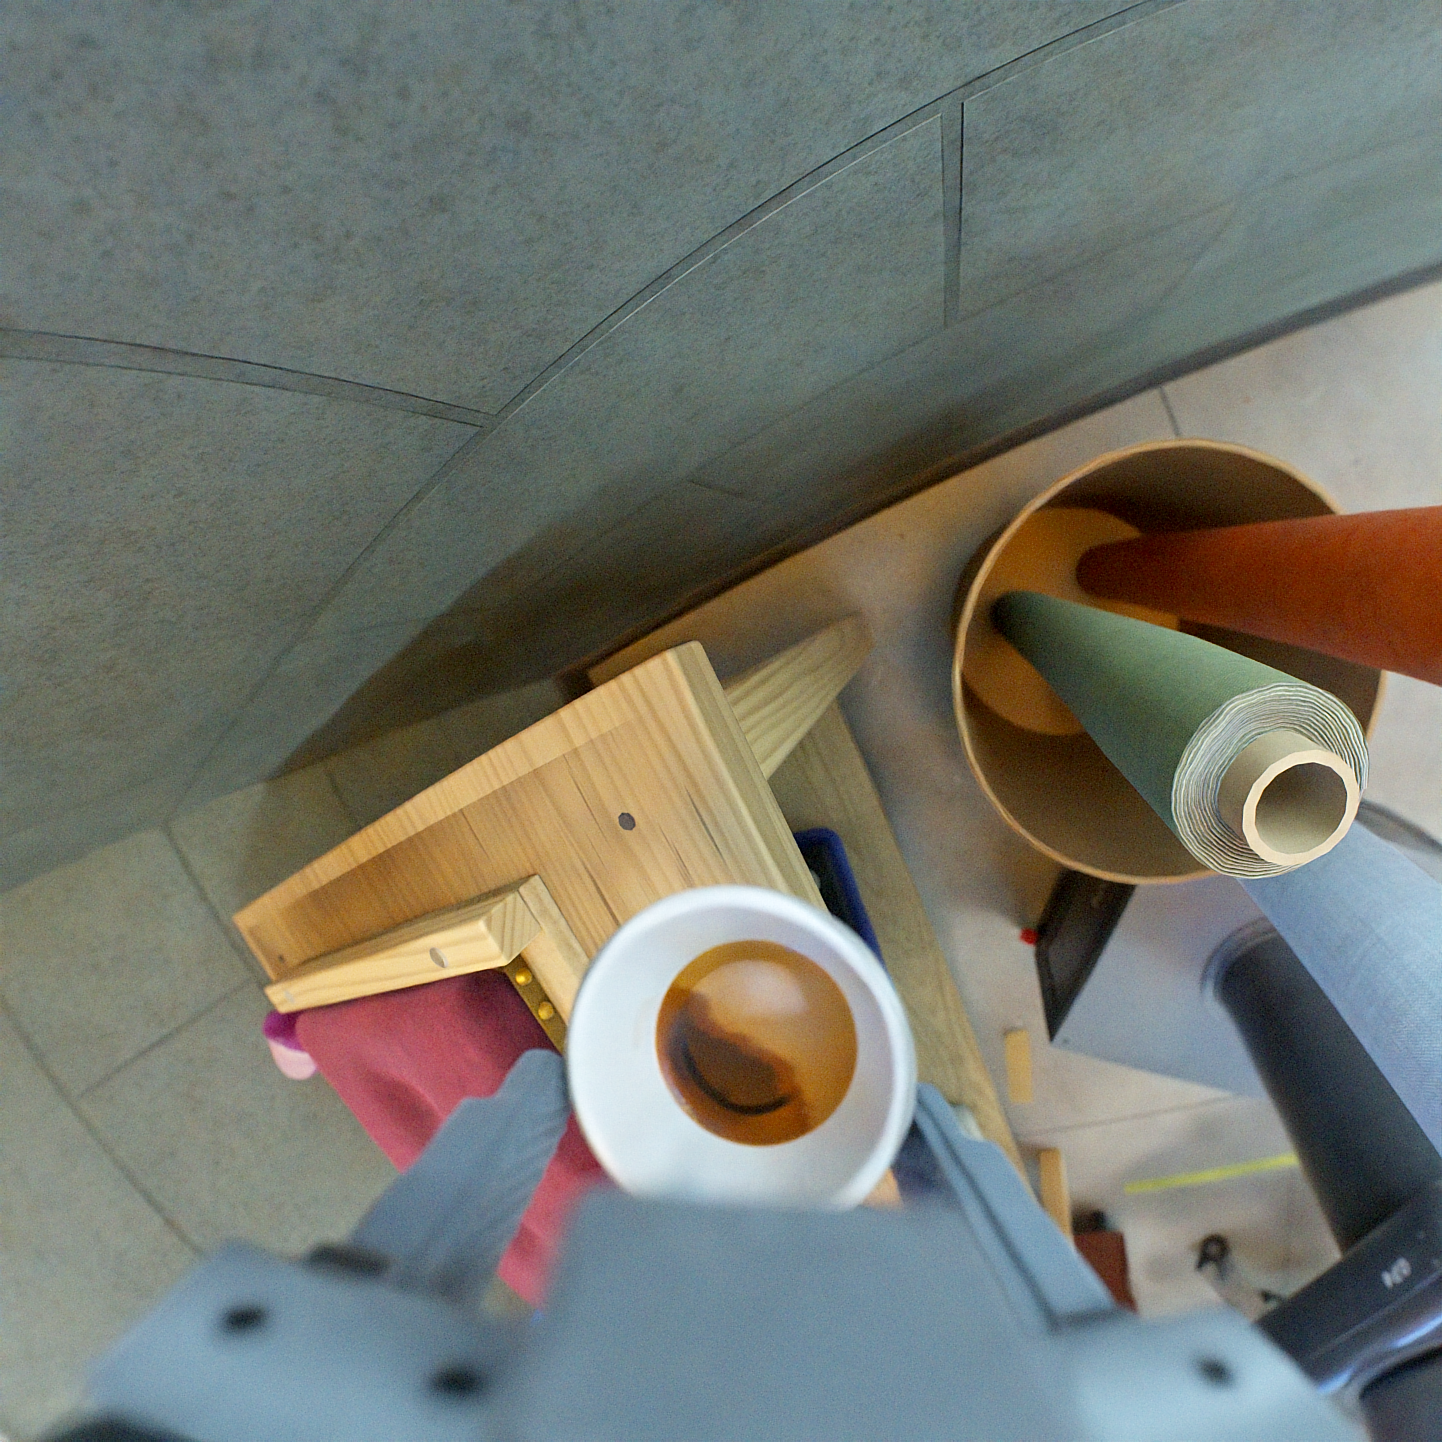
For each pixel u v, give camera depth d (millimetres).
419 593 345
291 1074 445
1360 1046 431
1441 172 199
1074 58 111
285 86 59
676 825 262
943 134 137
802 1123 129
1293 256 320
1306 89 127
